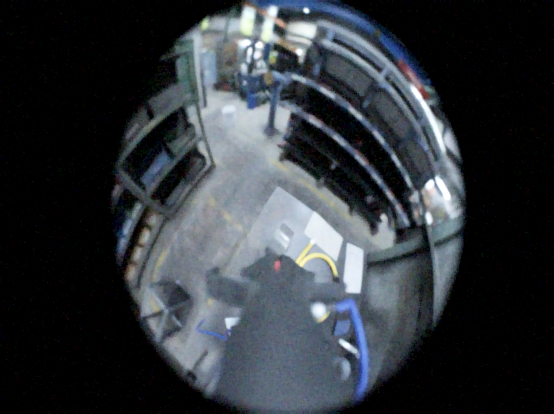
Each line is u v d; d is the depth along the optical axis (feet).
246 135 6.027
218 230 3.500
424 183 2.632
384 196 5.252
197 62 2.607
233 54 5.345
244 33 6.473
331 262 1.252
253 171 5.019
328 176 5.501
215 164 4.541
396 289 0.735
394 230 7.463
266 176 5.116
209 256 3.022
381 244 5.882
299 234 1.342
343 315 1.008
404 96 1.377
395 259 0.972
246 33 6.711
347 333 0.866
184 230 2.946
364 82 2.209
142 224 1.481
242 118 6.847
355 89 2.666
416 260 0.612
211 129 5.511
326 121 3.782
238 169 4.818
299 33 10.186
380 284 1.046
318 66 2.534
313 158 5.832
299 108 3.443
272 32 9.849
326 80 3.015
